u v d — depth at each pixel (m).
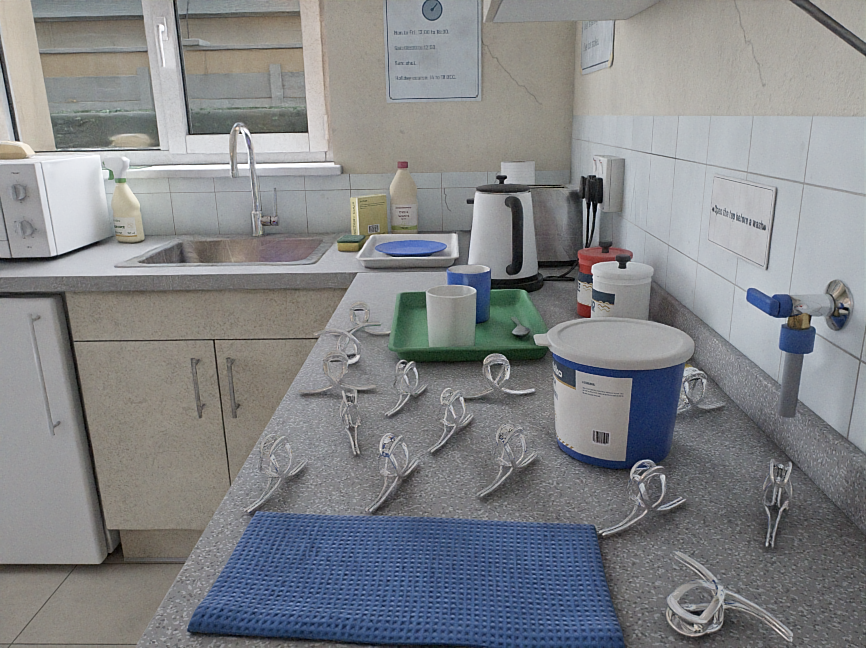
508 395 0.943
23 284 1.743
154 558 2.088
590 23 1.875
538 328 1.163
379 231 2.186
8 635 1.801
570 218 1.684
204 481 1.936
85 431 1.933
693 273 1.099
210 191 2.282
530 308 1.266
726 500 0.679
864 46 0.541
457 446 0.801
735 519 0.647
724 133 0.968
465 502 0.685
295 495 0.704
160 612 0.540
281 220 2.304
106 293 1.786
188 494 1.950
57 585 1.991
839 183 0.681
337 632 0.508
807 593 0.547
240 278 1.724
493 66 2.150
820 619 0.519
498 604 0.534
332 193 2.274
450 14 2.106
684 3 1.132
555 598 0.540
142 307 1.794
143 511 1.969
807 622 0.516
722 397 0.922
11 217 1.871
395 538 0.620
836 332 0.690
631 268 1.147
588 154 1.935
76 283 1.738
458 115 2.195
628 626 0.516
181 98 2.328
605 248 1.273
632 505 0.674
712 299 1.020
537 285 1.490
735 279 0.936
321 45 2.266
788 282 0.788
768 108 0.836
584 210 2.003
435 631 0.507
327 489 0.714
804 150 0.748
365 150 2.233
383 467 0.756
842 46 0.677
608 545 0.612
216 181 2.272
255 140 2.353
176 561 2.089
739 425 0.839
